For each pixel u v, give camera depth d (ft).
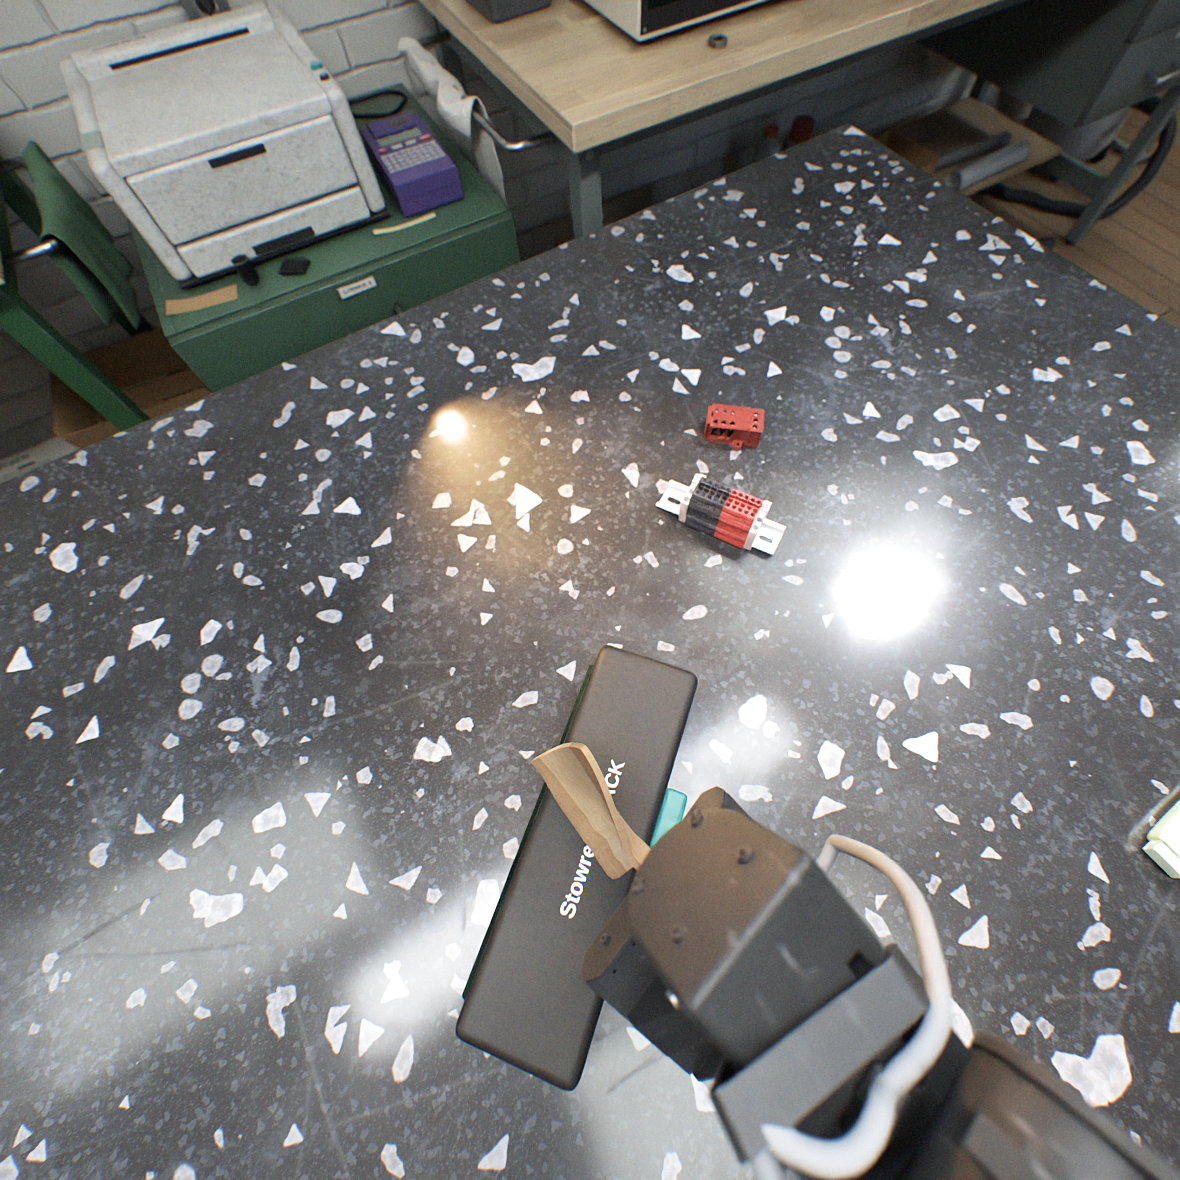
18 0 2.992
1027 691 1.615
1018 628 1.699
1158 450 1.968
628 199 5.692
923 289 2.364
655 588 1.795
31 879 1.480
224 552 1.903
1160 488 1.900
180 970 1.381
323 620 1.782
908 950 1.353
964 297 2.335
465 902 1.426
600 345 2.278
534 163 4.962
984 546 1.824
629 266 2.487
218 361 3.086
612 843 1.311
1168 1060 1.249
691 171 5.809
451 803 1.531
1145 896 1.386
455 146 3.621
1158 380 2.107
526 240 5.478
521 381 2.205
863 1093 0.588
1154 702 1.590
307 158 2.868
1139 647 1.661
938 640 1.690
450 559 1.864
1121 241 6.591
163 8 3.258
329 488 2.007
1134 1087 1.231
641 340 2.284
